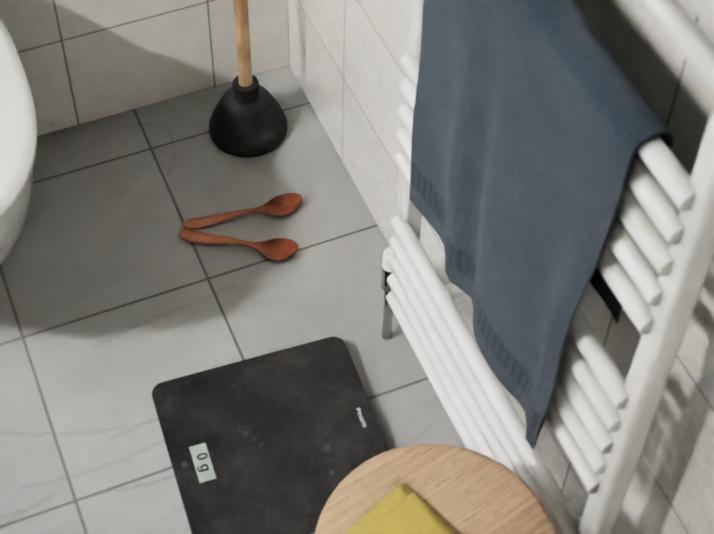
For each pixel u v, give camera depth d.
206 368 2.049
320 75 2.280
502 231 1.359
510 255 1.363
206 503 1.881
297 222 2.228
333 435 1.950
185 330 2.092
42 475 1.932
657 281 1.146
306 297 2.133
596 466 1.371
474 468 1.474
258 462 1.922
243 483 1.901
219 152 2.323
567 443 1.434
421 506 1.436
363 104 2.098
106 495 1.913
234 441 1.943
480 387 1.671
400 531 1.419
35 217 2.230
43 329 2.090
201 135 2.348
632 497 1.562
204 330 2.092
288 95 2.410
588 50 1.126
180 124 2.364
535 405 1.414
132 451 1.958
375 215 2.219
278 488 1.896
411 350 2.072
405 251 1.803
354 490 1.456
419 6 1.492
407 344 2.079
